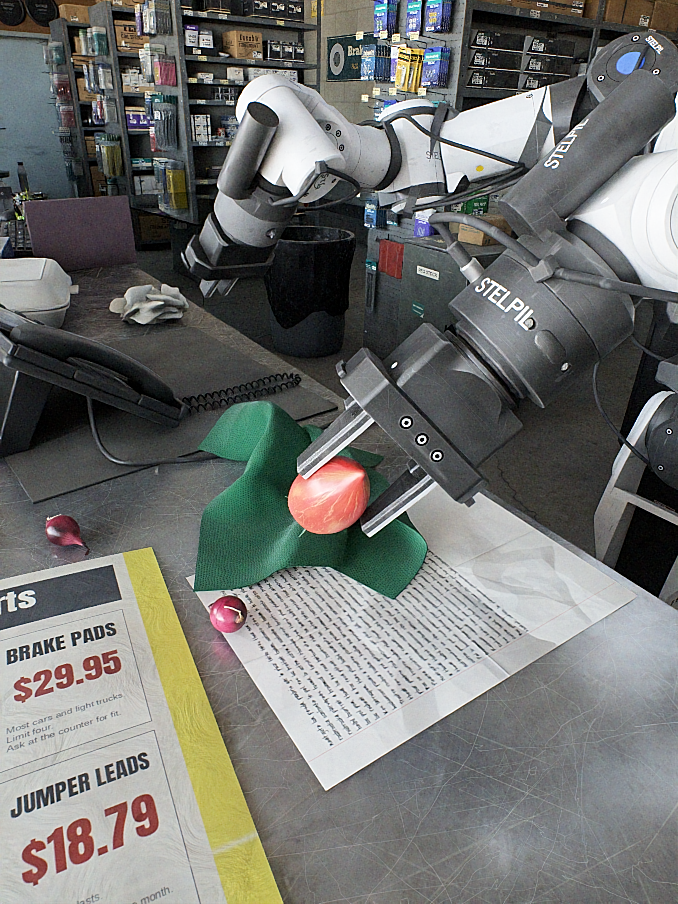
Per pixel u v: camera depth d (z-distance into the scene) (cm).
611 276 32.7
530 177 33.8
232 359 91.5
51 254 134.0
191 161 481.9
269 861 30.8
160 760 35.0
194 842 31.2
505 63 282.1
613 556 88.1
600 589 49.2
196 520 56.1
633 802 34.0
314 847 31.5
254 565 50.2
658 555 84.7
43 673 39.8
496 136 79.2
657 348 194.0
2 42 767.8
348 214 709.5
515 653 43.1
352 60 641.4
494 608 47.0
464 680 40.9
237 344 98.3
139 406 65.9
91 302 116.8
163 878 29.6
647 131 32.5
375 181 79.3
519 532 55.7
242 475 57.8
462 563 51.6
